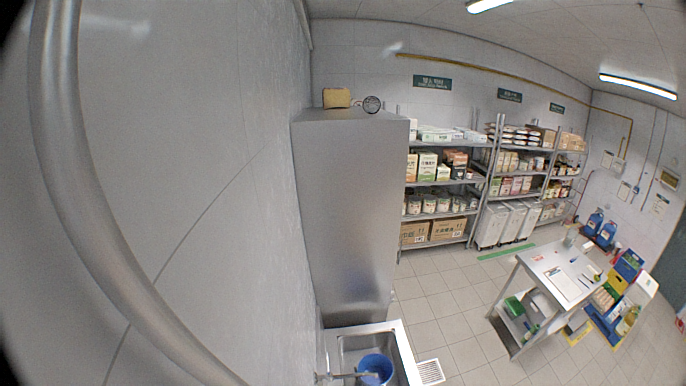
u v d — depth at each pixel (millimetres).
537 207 2428
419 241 2575
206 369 84
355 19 1769
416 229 2477
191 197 176
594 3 416
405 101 2244
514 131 2117
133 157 100
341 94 1226
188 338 78
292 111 846
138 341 77
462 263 2500
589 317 1313
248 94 335
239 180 303
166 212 137
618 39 554
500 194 2438
